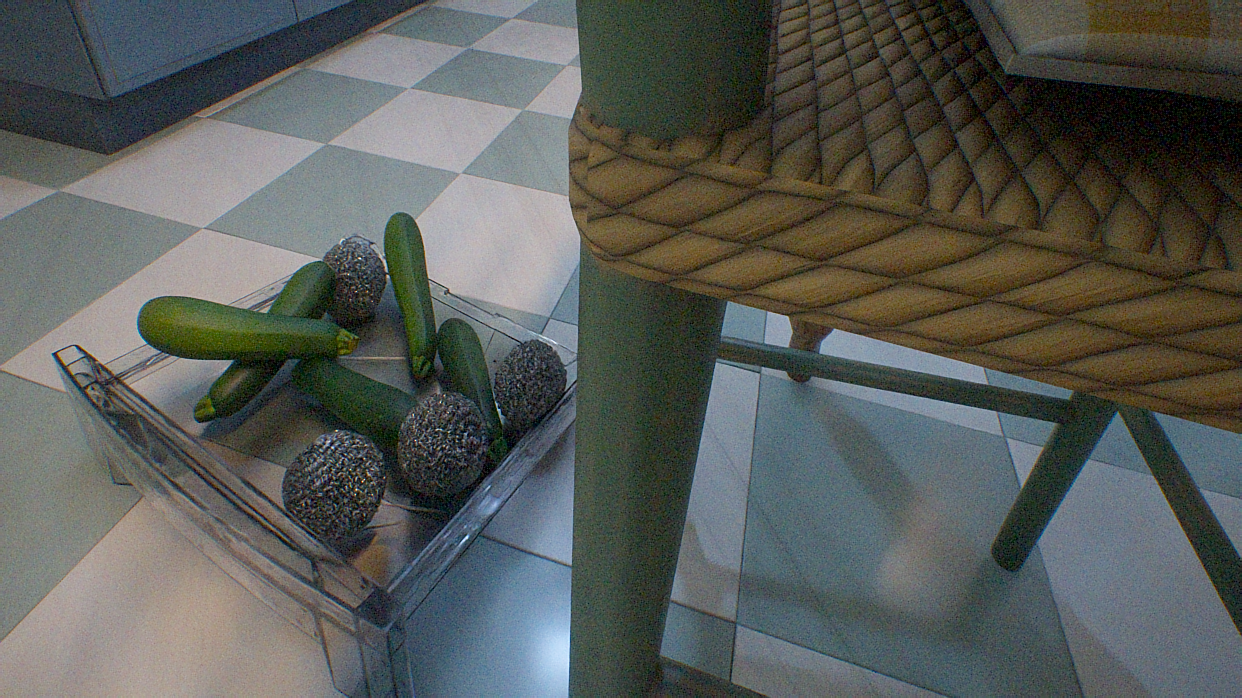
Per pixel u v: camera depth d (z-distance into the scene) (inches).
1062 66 3.48
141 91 44.71
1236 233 3.29
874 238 3.58
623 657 7.09
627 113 3.87
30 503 22.94
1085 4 3.60
